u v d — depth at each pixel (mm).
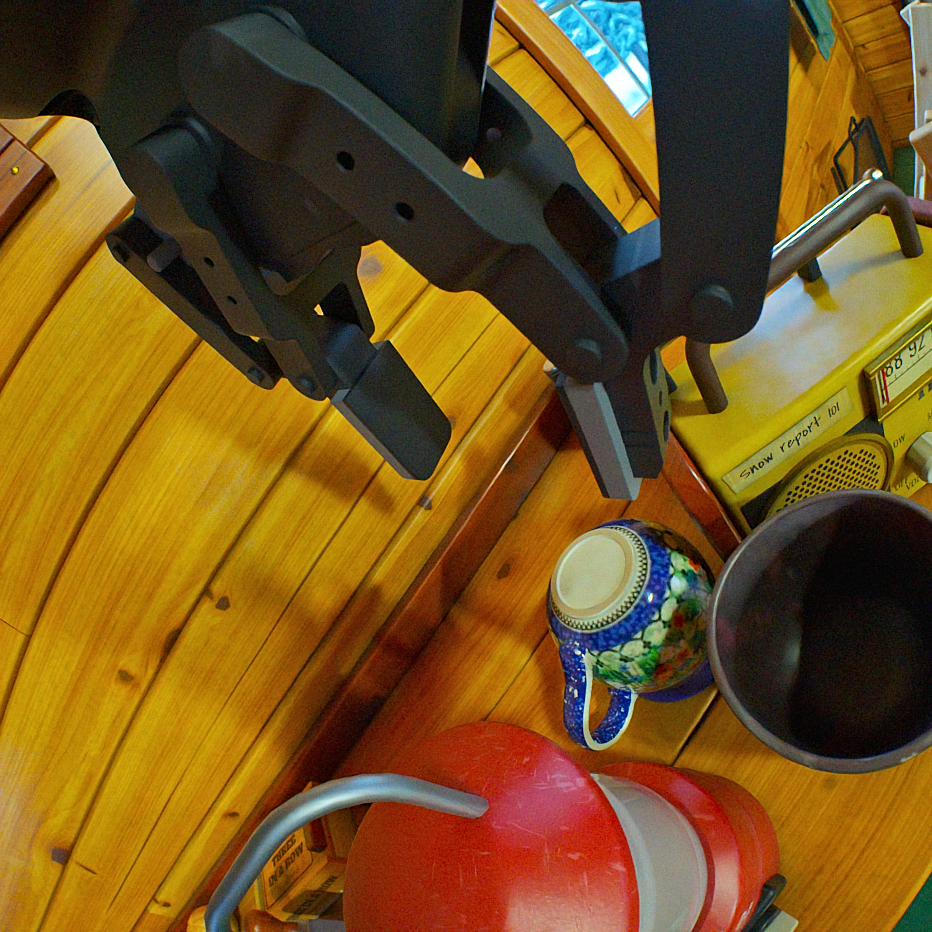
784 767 163
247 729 380
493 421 459
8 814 241
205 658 353
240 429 344
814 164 780
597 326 54
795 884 121
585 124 458
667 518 321
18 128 190
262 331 76
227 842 377
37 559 267
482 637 391
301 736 409
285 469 375
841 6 906
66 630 284
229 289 68
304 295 81
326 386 97
